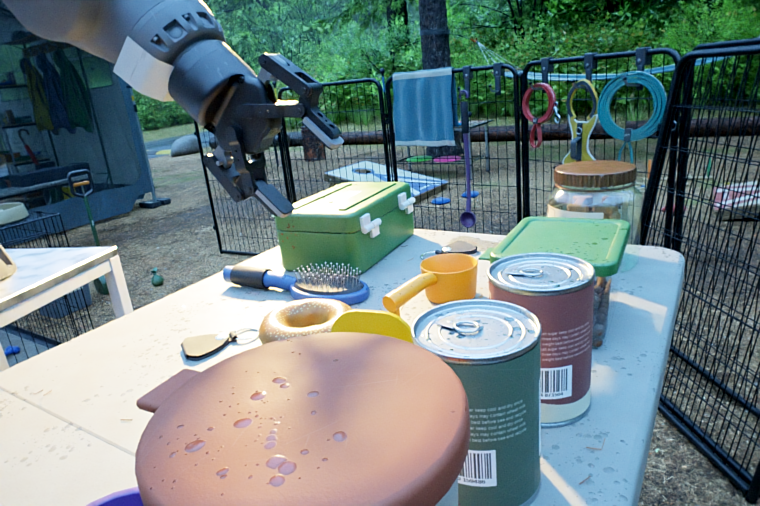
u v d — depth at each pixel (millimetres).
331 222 713
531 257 425
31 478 392
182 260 3414
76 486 379
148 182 5201
